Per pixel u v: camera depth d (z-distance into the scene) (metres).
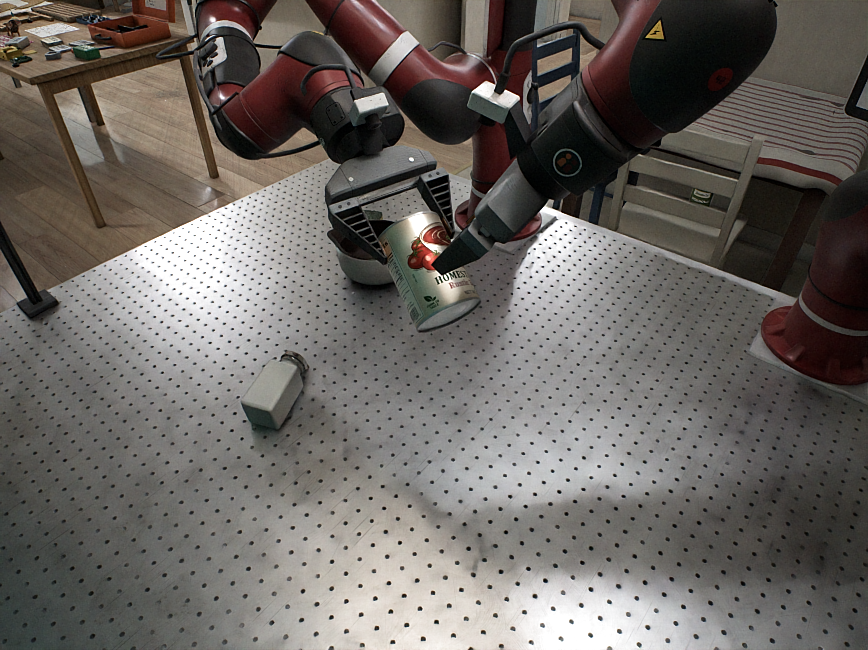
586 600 0.679
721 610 0.667
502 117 0.482
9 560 0.711
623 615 0.664
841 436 0.867
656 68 0.387
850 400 0.925
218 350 1.018
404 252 0.611
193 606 0.670
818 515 0.762
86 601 0.671
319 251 1.265
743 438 0.866
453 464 0.832
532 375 0.975
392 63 0.956
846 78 2.116
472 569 0.710
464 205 1.388
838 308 0.902
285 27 3.930
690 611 0.667
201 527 0.751
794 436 0.868
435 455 0.844
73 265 2.528
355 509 0.775
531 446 0.857
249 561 0.716
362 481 0.809
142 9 2.815
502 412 0.908
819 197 1.674
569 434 0.874
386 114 0.676
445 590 0.689
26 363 0.989
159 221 2.824
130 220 2.834
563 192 0.498
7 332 1.054
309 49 0.682
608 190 3.019
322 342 1.035
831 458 0.835
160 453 0.843
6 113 4.077
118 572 0.701
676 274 1.202
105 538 0.736
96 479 0.806
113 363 0.991
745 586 0.689
